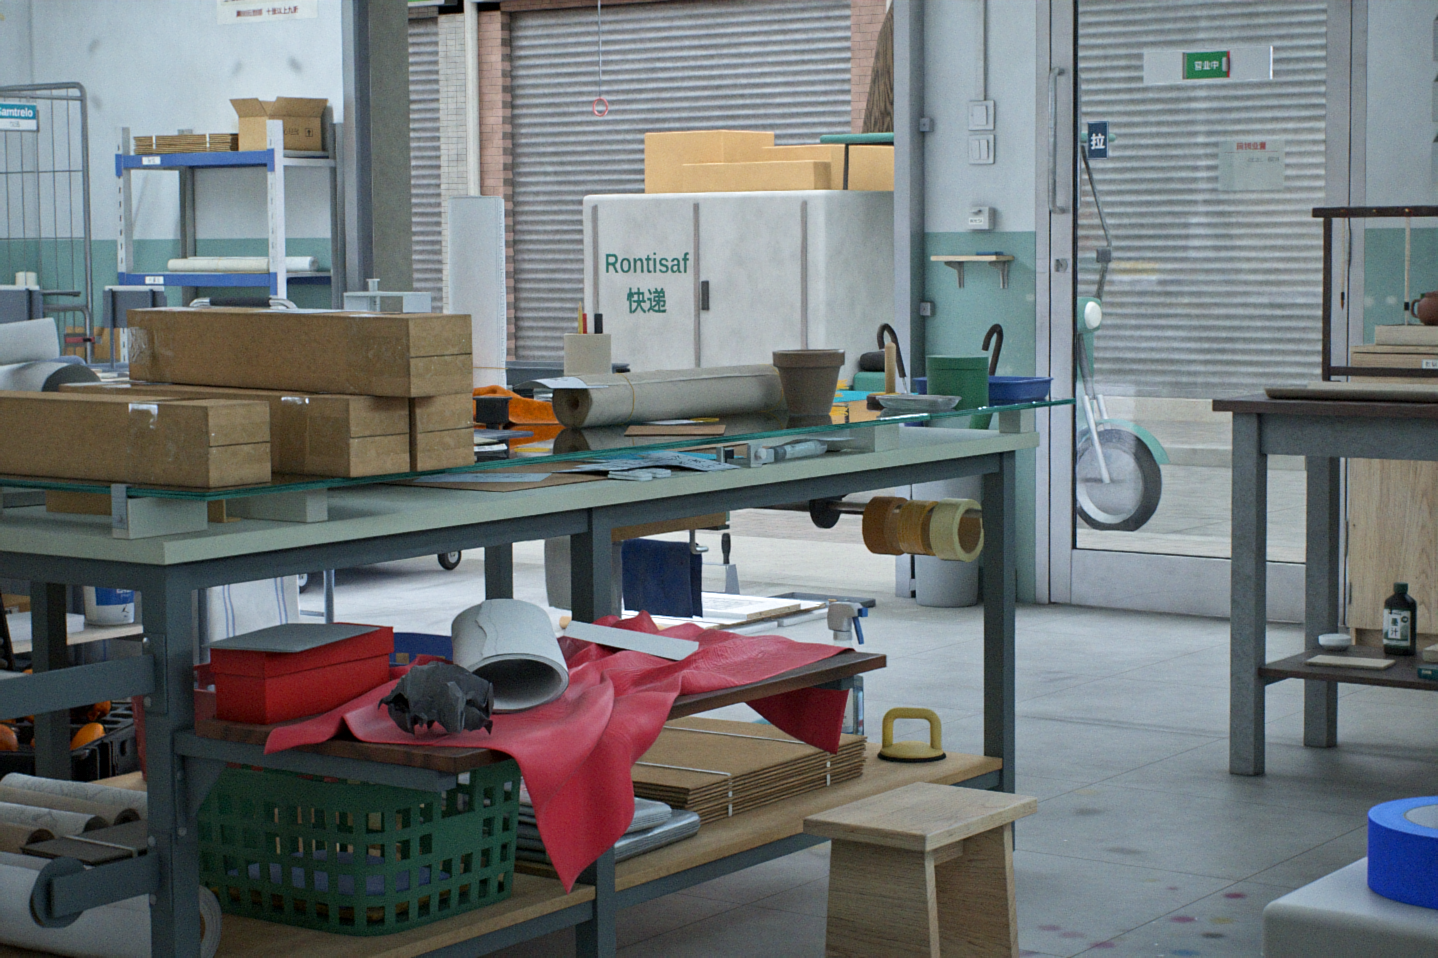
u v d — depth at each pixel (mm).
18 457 3279
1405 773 5567
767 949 4233
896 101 8224
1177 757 5757
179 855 3164
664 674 3331
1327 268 5774
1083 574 8076
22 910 3063
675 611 5142
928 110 8260
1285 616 7713
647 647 3517
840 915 3781
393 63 9648
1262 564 5537
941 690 6629
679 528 4906
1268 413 5487
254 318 3381
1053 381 8085
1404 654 5671
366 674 3225
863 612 4766
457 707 2938
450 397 3309
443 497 3595
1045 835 5020
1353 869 1527
